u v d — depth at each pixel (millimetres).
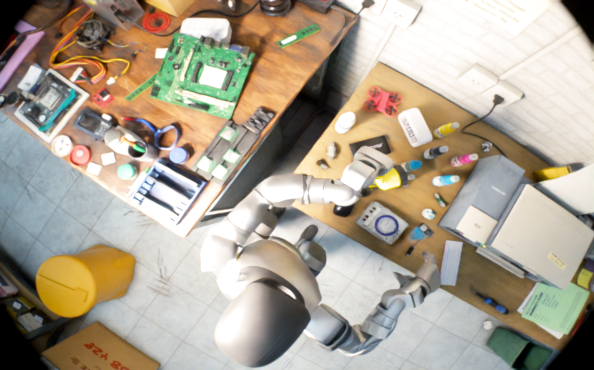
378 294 1633
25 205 1660
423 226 921
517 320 893
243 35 800
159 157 759
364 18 830
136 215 1665
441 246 920
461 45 721
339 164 945
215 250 543
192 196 727
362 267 1650
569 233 766
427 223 927
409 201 934
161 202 741
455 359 1591
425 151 929
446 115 968
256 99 780
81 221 1656
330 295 1630
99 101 772
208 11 806
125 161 757
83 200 1670
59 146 757
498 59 690
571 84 608
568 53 535
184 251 1647
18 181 1676
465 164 950
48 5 813
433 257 780
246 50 727
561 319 888
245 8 811
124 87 780
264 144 1156
